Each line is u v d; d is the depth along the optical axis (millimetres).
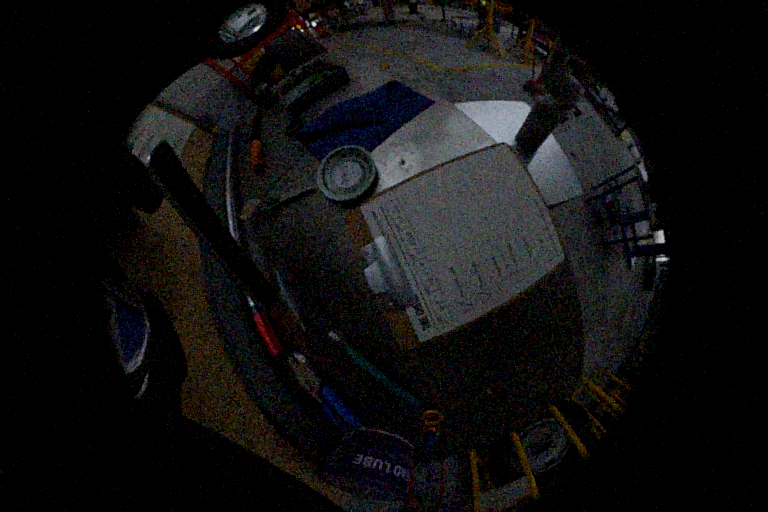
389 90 226
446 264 208
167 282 128
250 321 308
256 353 276
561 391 126
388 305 223
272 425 186
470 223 201
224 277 294
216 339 202
